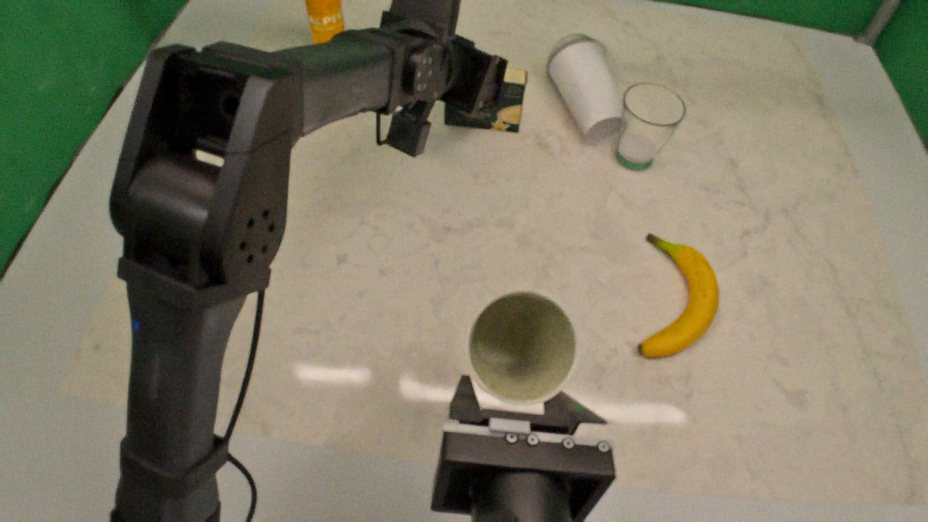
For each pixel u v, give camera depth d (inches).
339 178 28.83
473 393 13.82
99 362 22.78
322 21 31.16
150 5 34.51
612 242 26.92
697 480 20.67
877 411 22.14
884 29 36.77
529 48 35.36
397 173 29.08
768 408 22.30
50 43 25.99
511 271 25.88
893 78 35.23
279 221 12.81
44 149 27.13
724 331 24.32
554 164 29.68
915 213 28.64
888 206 28.84
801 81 34.73
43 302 24.34
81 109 29.39
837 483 20.46
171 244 11.39
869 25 37.09
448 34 21.10
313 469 20.74
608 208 28.09
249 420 21.68
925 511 19.65
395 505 20.10
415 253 26.32
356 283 25.35
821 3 36.74
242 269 11.93
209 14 37.41
